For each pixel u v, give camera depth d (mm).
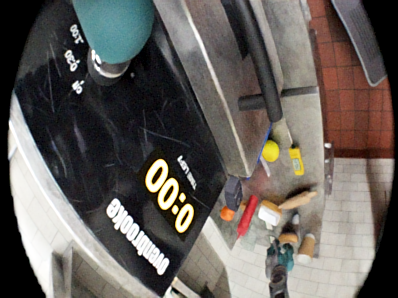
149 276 189
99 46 53
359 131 1085
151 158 196
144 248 186
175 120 220
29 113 95
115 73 143
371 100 876
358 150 1148
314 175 606
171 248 214
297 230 853
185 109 231
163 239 206
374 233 671
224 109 235
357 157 1121
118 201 166
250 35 179
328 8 819
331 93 1148
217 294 1160
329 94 1166
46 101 109
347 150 1242
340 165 1226
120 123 169
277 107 213
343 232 887
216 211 1168
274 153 620
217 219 1177
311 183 635
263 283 1046
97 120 151
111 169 162
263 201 861
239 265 1244
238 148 259
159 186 203
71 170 131
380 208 721
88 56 133
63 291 350
